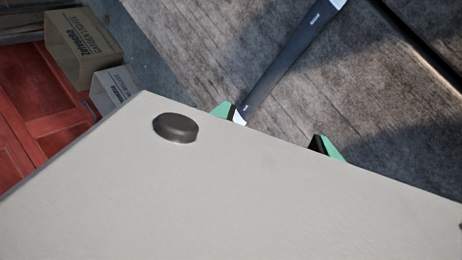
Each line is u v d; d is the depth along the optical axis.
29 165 2.049
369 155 0.182
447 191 0.161
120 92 1.910
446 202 0.060
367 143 0.180
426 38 0.146
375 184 0.057
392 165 0.175
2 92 2.217
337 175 0.055
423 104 0.155
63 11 2.018
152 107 0.054
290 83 0.201
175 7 0.252
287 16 0.188
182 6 0.246
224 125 0.058
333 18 0.170
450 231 0.051
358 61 0.169
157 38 0.282
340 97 0.182
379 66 0.162
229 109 0.119
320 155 0.060
